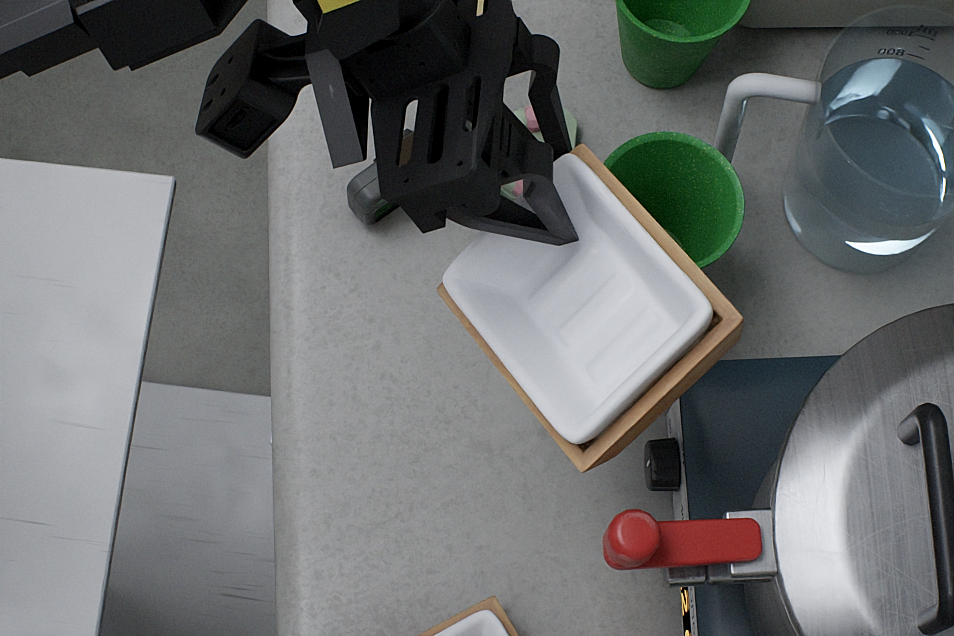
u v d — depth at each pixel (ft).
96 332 3.694
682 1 3.549
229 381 6.380
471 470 3.343
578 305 2.601
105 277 3.732
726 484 3.098
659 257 2.451
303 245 3.470
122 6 2.098
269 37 2.450
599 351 2.559
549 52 2.543
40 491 3.586
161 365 6.390
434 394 3.386
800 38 3.642
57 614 3.510
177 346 6.414
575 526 3.316
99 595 3.525
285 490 3.330
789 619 2.617
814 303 3.465
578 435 2.436
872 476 2.611
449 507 3.320
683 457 3.138
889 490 2.604
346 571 3.277
